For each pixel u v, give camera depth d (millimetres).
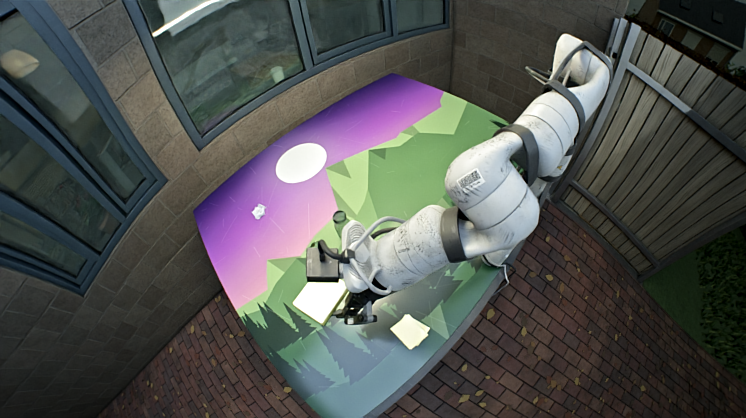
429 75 2128
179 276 1228
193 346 1318
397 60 1712
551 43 1260
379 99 1412
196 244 1267
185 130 896
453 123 1225
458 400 1077
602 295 1241
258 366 1284
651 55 429
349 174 1071
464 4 1591
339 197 1003
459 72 2282
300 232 922
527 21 1281
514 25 1411
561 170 381
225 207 1035
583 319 1187
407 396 1147
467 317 684
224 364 1260
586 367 927
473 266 781
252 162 1198
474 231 242
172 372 1105
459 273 774
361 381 591
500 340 1285
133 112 572
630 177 1020
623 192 1137
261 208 1003
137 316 932
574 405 761
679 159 536
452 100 1361
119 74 408
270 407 1084
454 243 228
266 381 1216
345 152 1156
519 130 195
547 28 1182
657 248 904
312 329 702
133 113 574
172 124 801
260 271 834
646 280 1114
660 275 1056
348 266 271
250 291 787
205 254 1368
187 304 1378
